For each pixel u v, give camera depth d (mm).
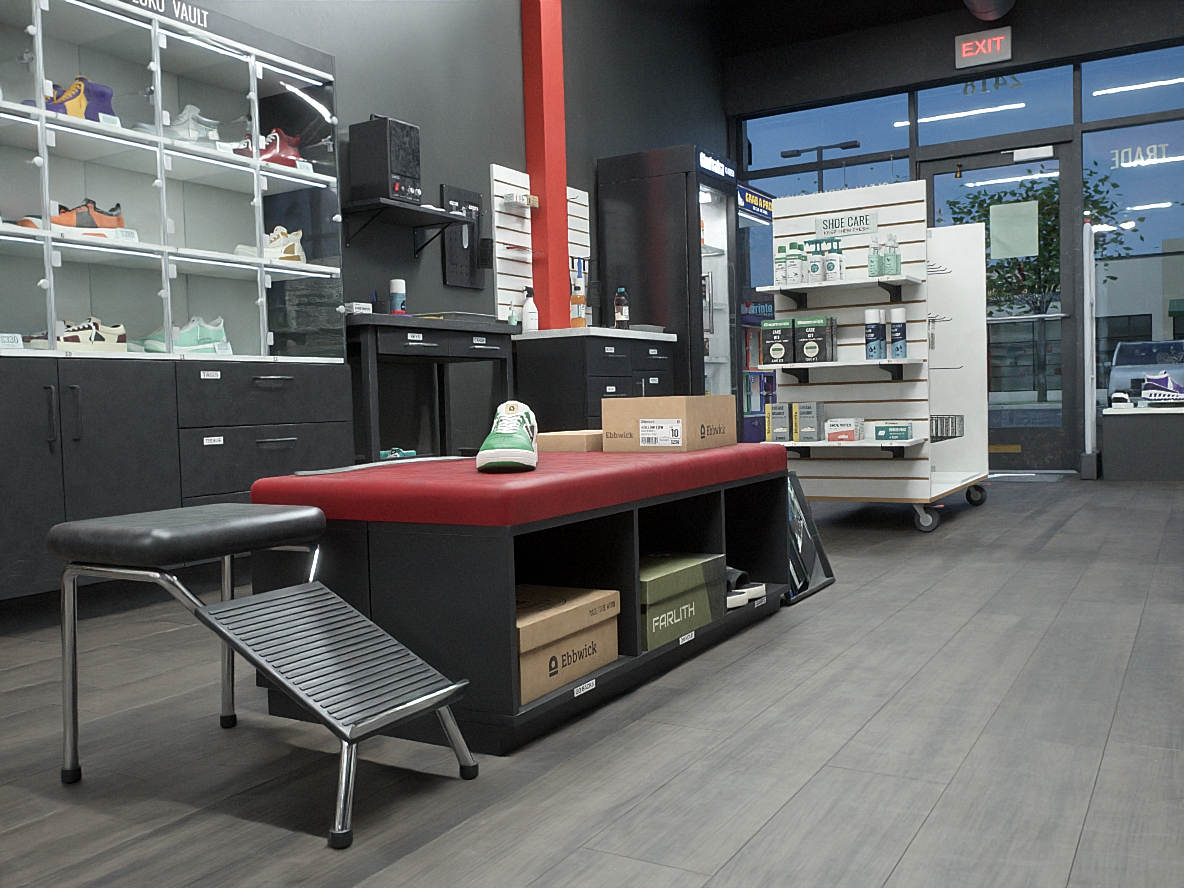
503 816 1421
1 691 2148
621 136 6323
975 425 5130
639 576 2013
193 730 1847
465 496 1665
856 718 1803
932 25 6903
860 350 4152
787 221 4277
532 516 1686
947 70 6870
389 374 4520
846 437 3978
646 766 1598
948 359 5178
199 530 1508
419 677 1535
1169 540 3740
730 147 7743
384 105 4499
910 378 4059
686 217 5744
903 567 3339
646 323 5898
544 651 1761
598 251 6078
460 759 1559
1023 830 1324
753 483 2757
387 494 1747
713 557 2307
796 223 4258
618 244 5962
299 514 1677
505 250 5207
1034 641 2311
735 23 7826
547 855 1294
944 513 4773
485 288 5124
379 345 3832
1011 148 6917
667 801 1457
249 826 1412
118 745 1774
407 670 1544
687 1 7138
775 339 4095
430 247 4762
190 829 1407
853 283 3913
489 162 5157
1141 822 1337
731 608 2438
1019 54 6644
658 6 6759
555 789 1515
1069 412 6861
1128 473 6129
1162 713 1777
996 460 7107
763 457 2563
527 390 5110
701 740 1712
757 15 7736
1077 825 1334
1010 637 2356
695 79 7244
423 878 1241
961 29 6812
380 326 3840
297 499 1853
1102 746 1624
